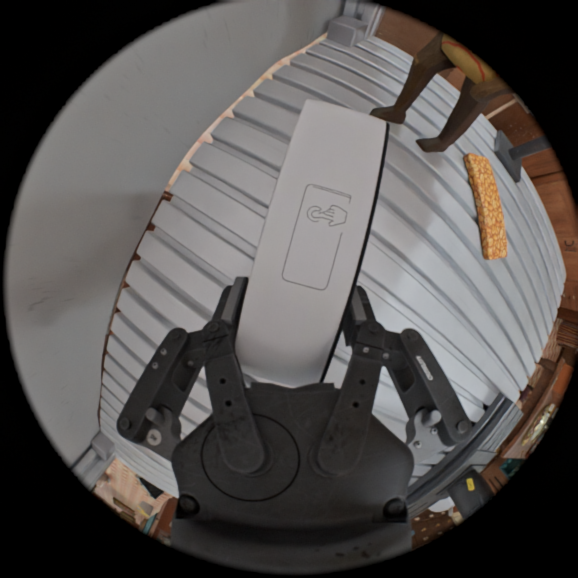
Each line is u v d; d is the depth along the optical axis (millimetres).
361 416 56
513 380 208
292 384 107
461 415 52
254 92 151
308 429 58
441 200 163
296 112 160
